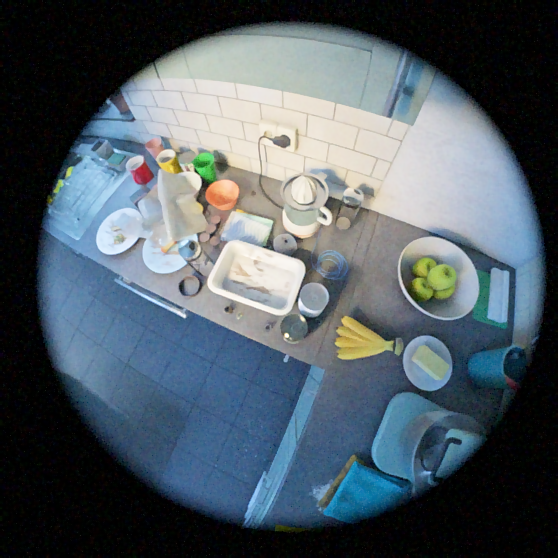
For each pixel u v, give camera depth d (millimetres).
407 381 634
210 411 1393
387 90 221
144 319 1610
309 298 617
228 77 274
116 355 1511
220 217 821
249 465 1277
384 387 630
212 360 1510
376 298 727
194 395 1427
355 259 777
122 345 1538
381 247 794
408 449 437
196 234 817
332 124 601
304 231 760
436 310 672
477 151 491
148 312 1629
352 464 546
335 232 816
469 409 596
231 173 922
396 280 749
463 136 478
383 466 525
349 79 227
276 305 713
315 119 607
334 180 790
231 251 750
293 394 1433
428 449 491
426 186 660
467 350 661
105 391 1416
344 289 738
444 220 744
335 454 568
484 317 696
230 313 712
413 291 672
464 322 694
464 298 650
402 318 702
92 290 1692
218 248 795
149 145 895
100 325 1589
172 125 830
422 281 667
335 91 246
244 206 860
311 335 686
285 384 1456
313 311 616
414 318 702
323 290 625
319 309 602
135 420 1356
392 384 633
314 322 700
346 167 718
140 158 856
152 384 1447
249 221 808
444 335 680
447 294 658
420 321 698
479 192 588
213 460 1284
